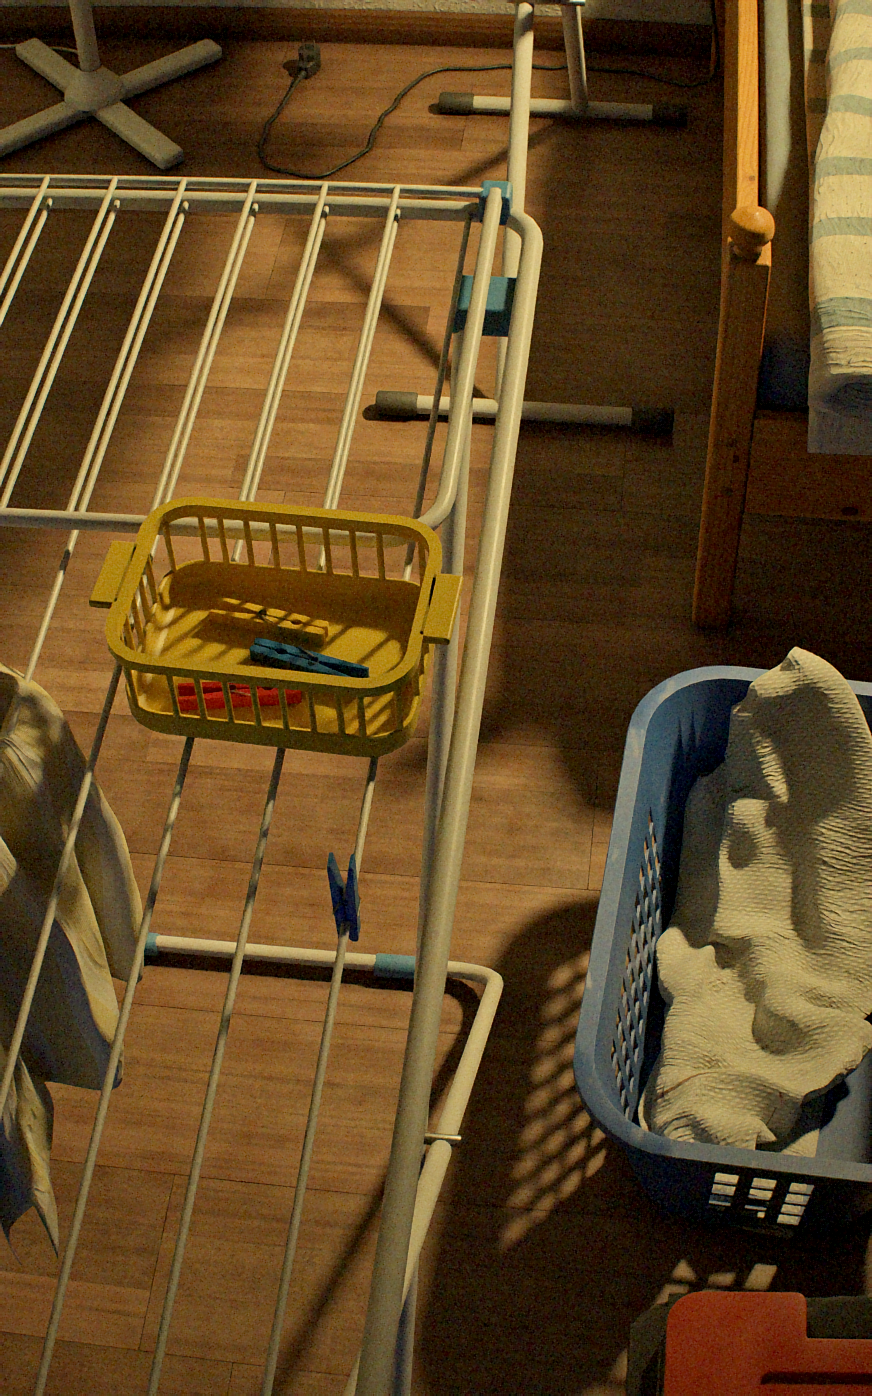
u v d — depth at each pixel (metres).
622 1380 1.788
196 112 3.121
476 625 1.199
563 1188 1.920
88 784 1.136
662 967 2.030
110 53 3.251
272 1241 1.892
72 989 1.235
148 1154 1.956
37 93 3.181
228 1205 1.918
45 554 2.495
